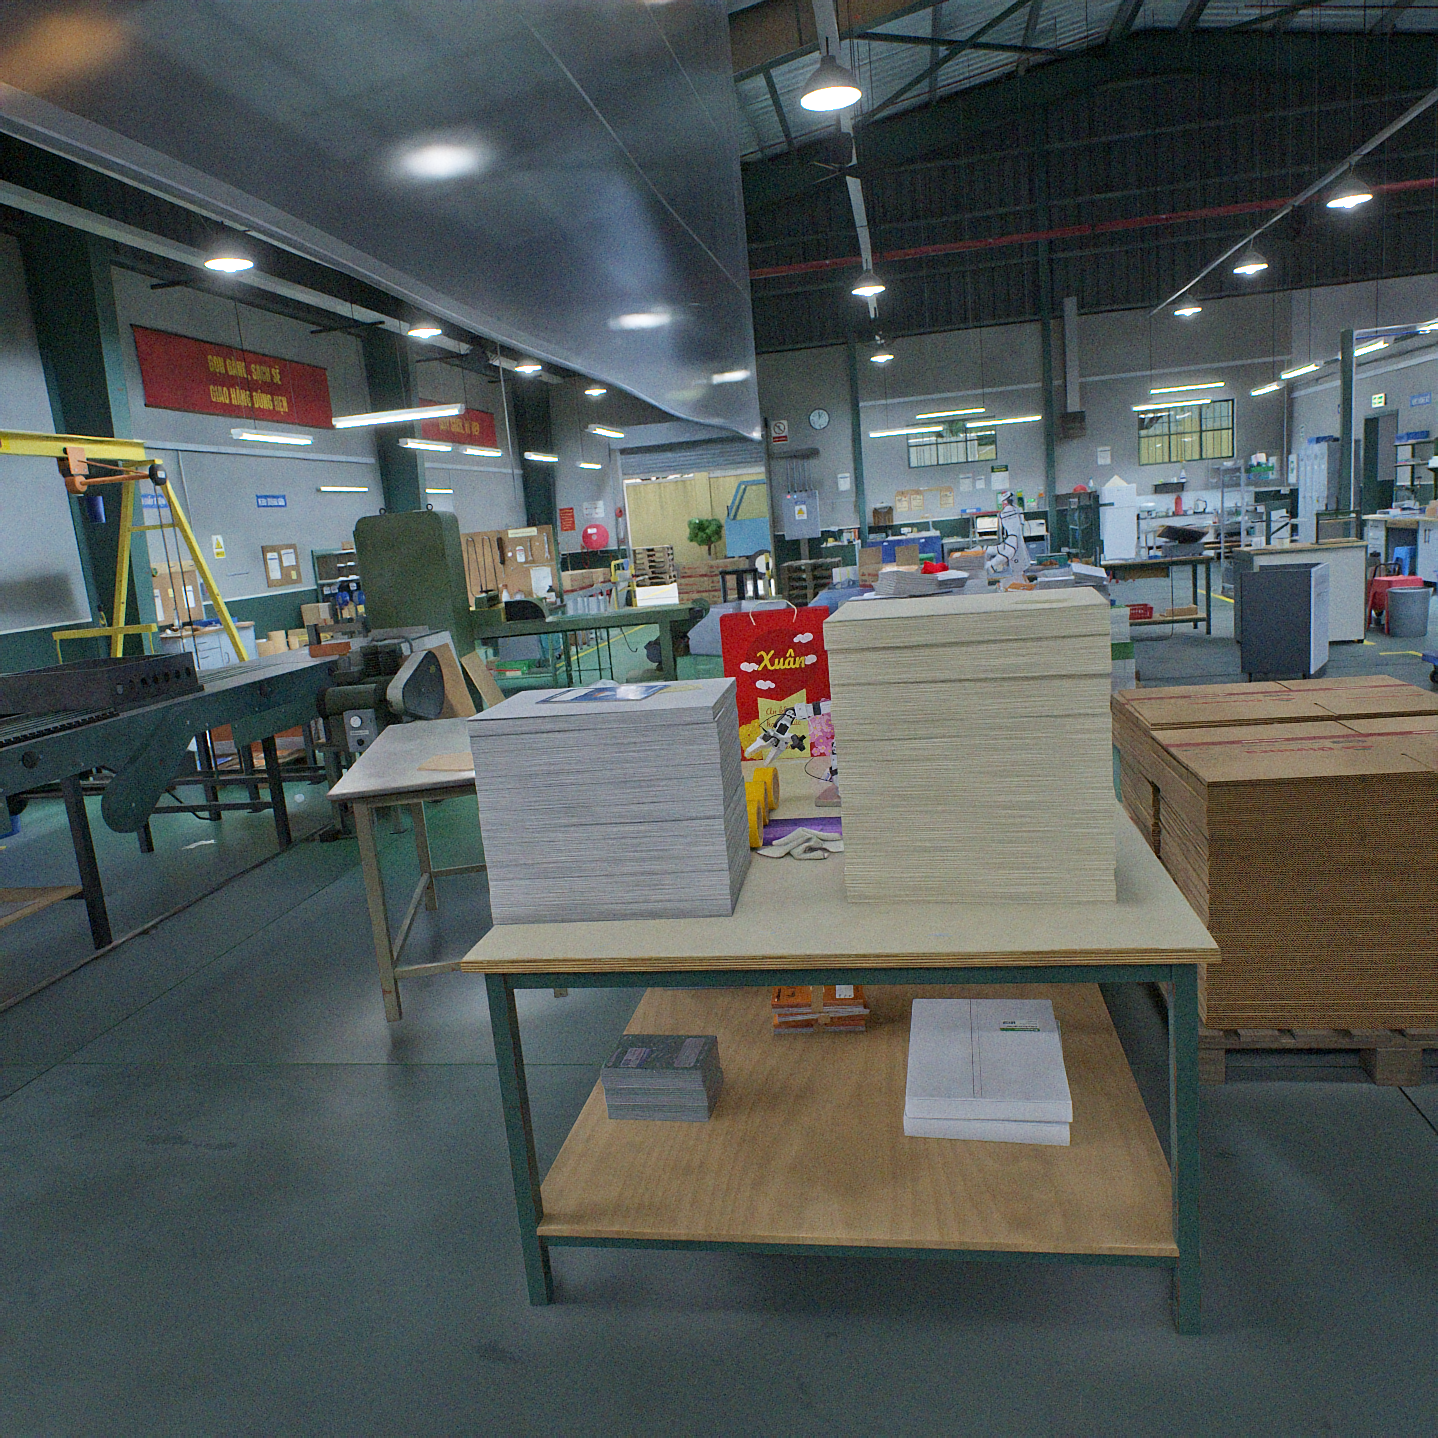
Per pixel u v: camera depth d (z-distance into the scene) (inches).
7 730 182.50
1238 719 126.87
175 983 161.27
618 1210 86.47
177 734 194.73
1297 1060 112.16
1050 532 772.77
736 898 86.89
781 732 112.55
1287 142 707.92
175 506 359.31
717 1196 87.09
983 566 292.43
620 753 82.83
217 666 420.00
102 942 178.65
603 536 821.76
